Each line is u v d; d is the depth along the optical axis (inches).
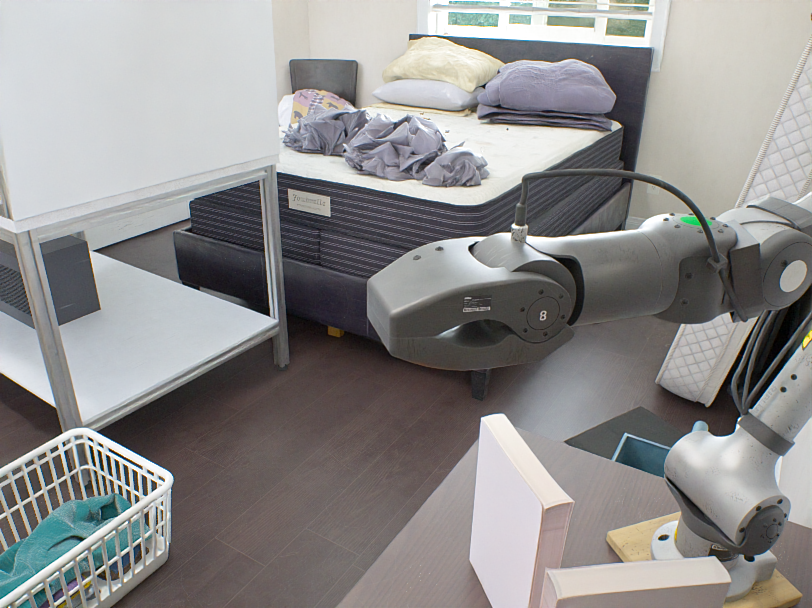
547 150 116.22
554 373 103.19
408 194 92.27
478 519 25.93
